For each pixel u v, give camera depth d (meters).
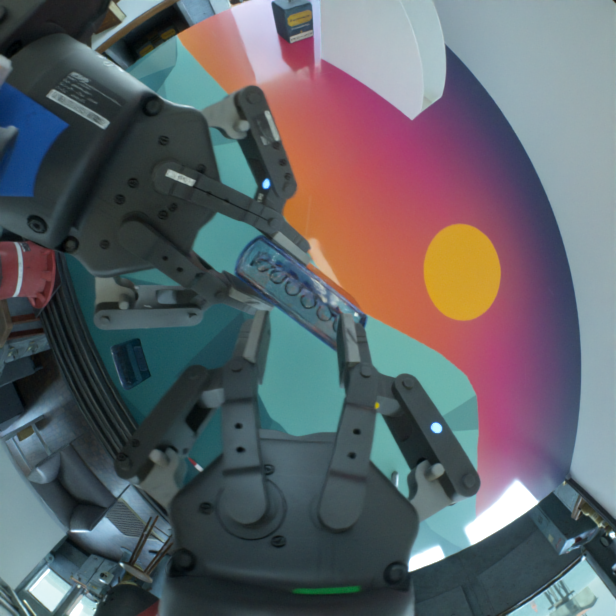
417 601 1.118
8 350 0.806
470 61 0.286
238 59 0.351
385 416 0.105
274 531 0.053
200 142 0.078
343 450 0.069
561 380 0.384
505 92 0.272
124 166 0.066
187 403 0.086
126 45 0.476
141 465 0.063
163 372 0.449
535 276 0.365
